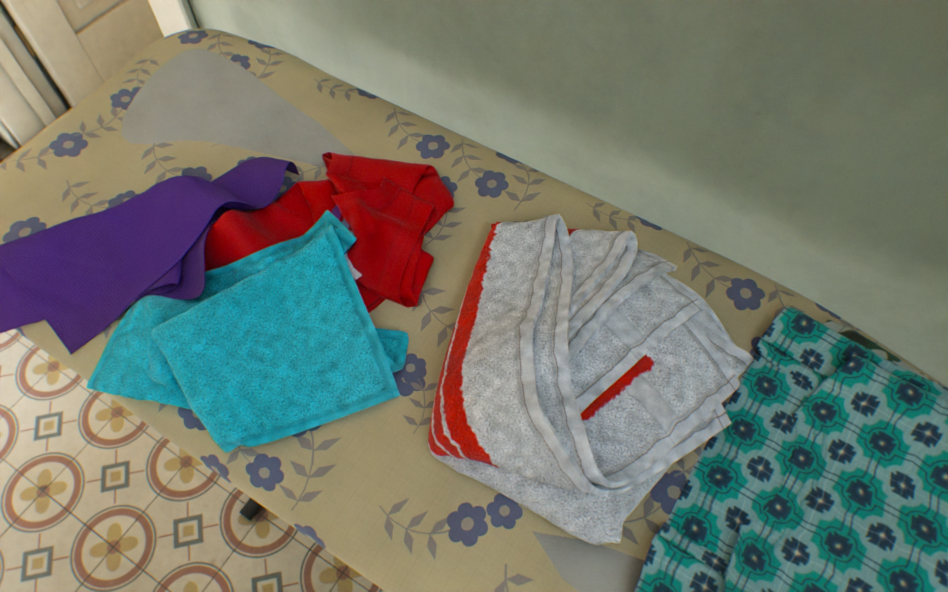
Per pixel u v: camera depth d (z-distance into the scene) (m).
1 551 1.255
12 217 0.562
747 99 0.498
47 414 1.396
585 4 0.513
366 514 0.444
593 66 0.554
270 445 0.466
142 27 1.833
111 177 0.591
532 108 0.630
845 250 0.554
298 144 0.615
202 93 0.648
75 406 1.406
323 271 0.504
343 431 0.475
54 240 0.538
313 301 0.502
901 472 0.452
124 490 1.318
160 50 0.679
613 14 0.506
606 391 0.452
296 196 0.572
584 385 0.449
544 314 0.466
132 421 1.392
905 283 0.546
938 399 0.457
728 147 0.541
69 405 1.407
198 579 1.237
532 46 0.573
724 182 0.571
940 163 0.454
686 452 0.444
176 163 0.601
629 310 0.475
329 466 0.460
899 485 0.448
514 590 0.422
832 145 0.488
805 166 0.515
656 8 0.483
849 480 0.452
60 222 0.561
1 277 0.528
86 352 0.500
